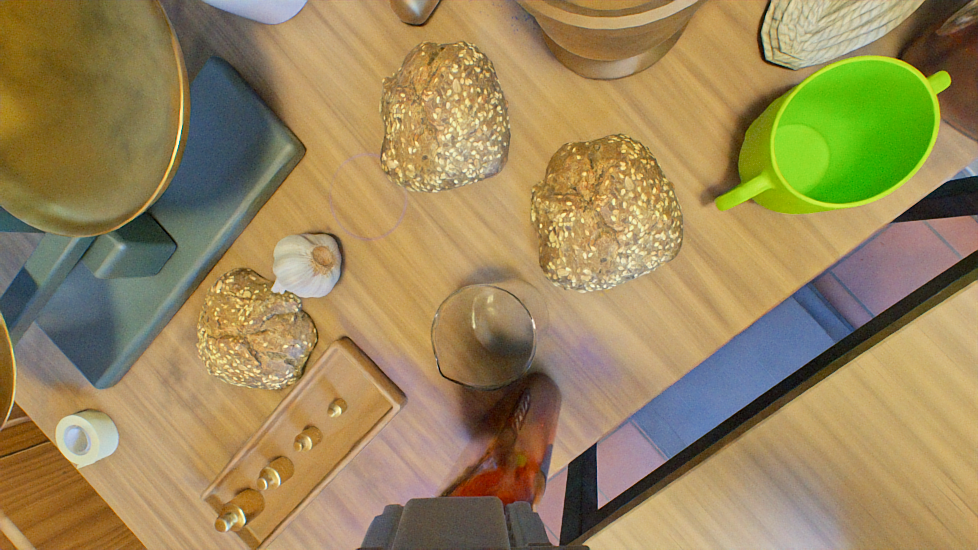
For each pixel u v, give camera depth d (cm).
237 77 38.6
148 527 50.9
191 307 45.2
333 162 39.7
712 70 32.8
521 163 36.5
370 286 40.8
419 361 41.0
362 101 38.4
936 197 44.3
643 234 32.0
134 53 28.5
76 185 30.5
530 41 34.9
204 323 41.2
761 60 32.1
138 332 44.3
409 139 34.6
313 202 40.7
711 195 34.0
